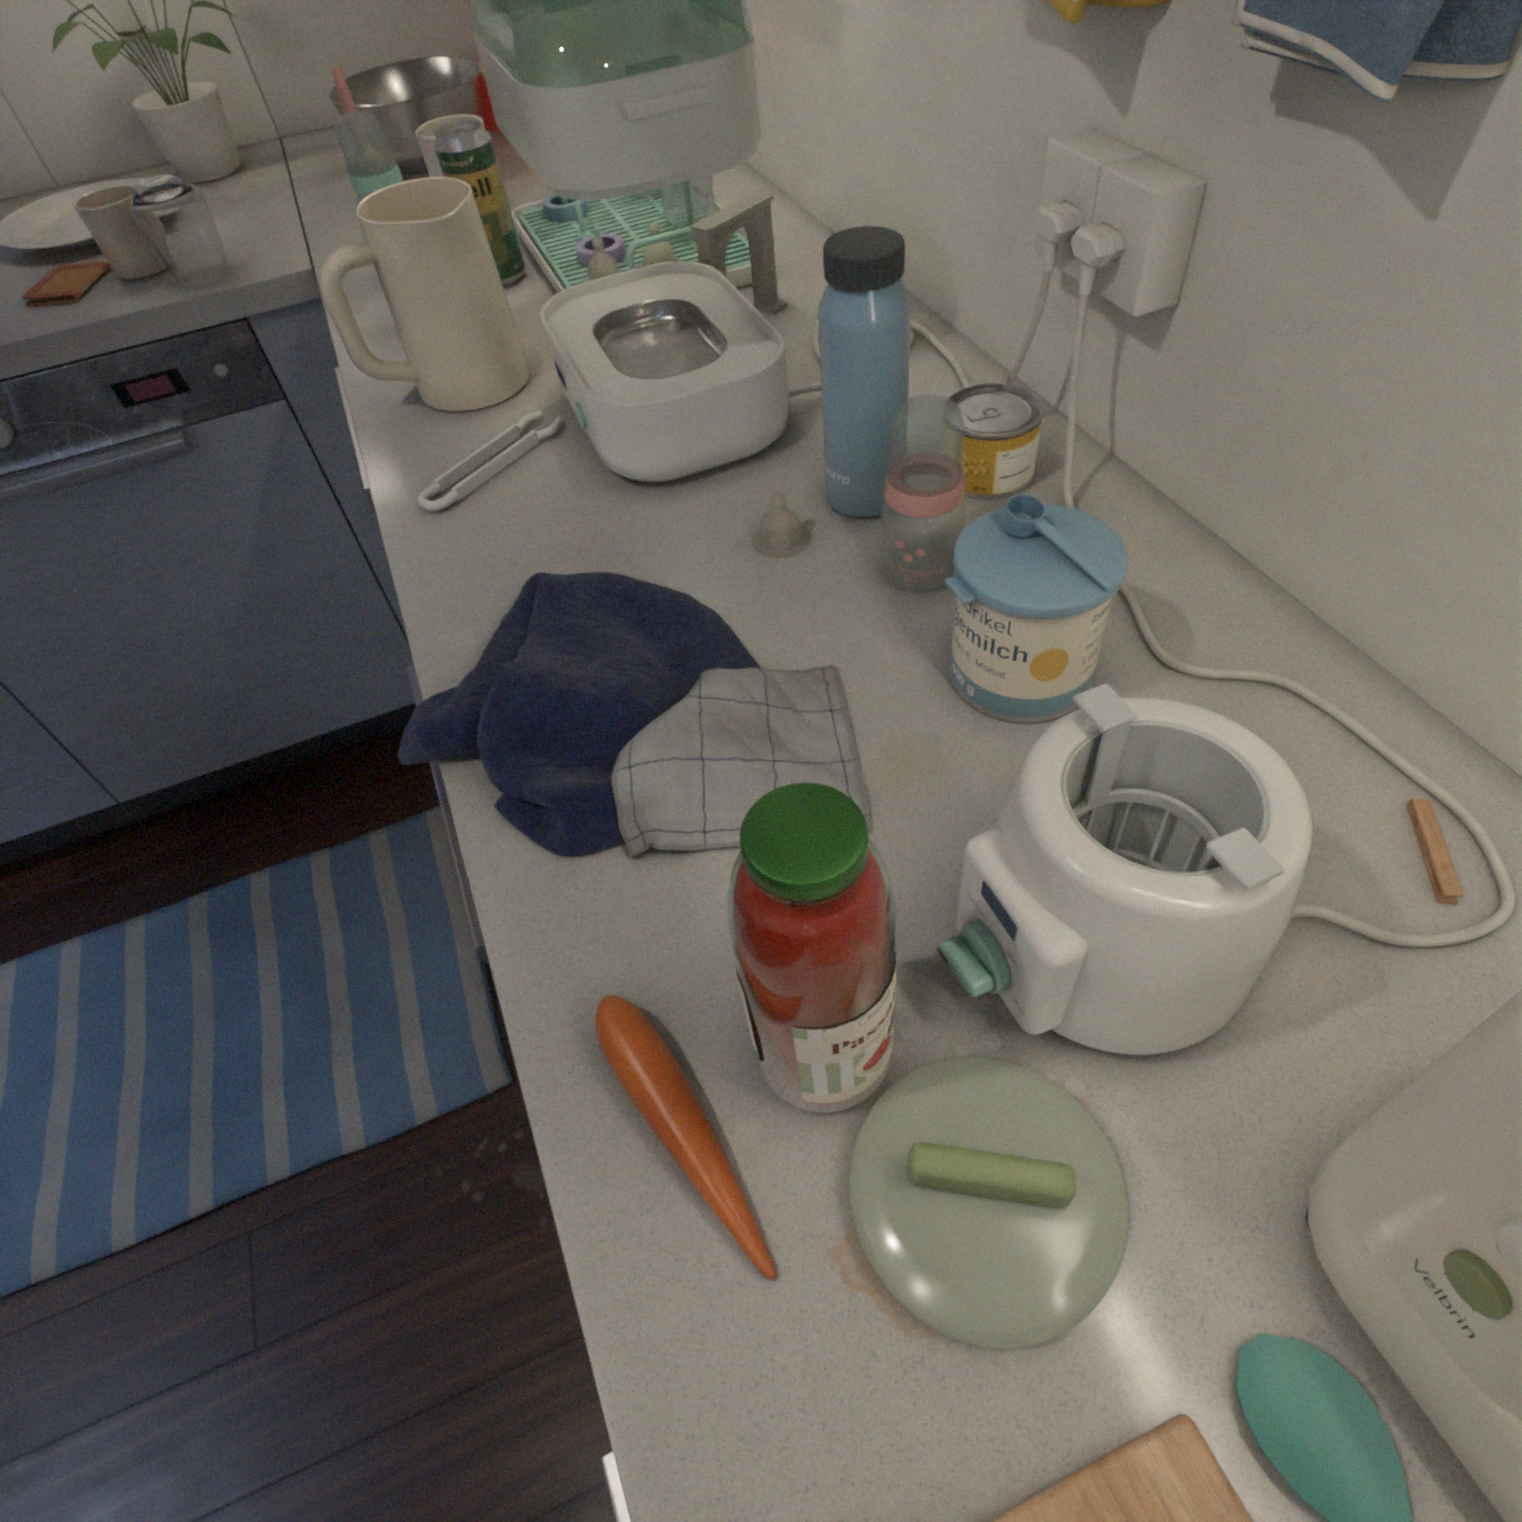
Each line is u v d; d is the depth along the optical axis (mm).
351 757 1964
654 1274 462
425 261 898
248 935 1696
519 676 650
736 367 864
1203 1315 431
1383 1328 397
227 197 1512
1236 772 459
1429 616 620
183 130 1502
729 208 1004
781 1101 510
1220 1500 379
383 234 884
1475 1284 333
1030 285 886
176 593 1553
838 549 808
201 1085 1521
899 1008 538
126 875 1817
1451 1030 503
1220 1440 402
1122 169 686
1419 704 646
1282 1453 392
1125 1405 412
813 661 724
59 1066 1565
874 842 612
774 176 1334
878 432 766
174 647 1615
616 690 669
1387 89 457
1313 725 642
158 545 1490
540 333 1113
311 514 1549
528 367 1045
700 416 841
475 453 930
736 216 992
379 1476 1175
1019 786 461
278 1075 1520
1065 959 437
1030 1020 483
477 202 1122
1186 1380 416
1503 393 529
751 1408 424
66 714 1624
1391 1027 507
